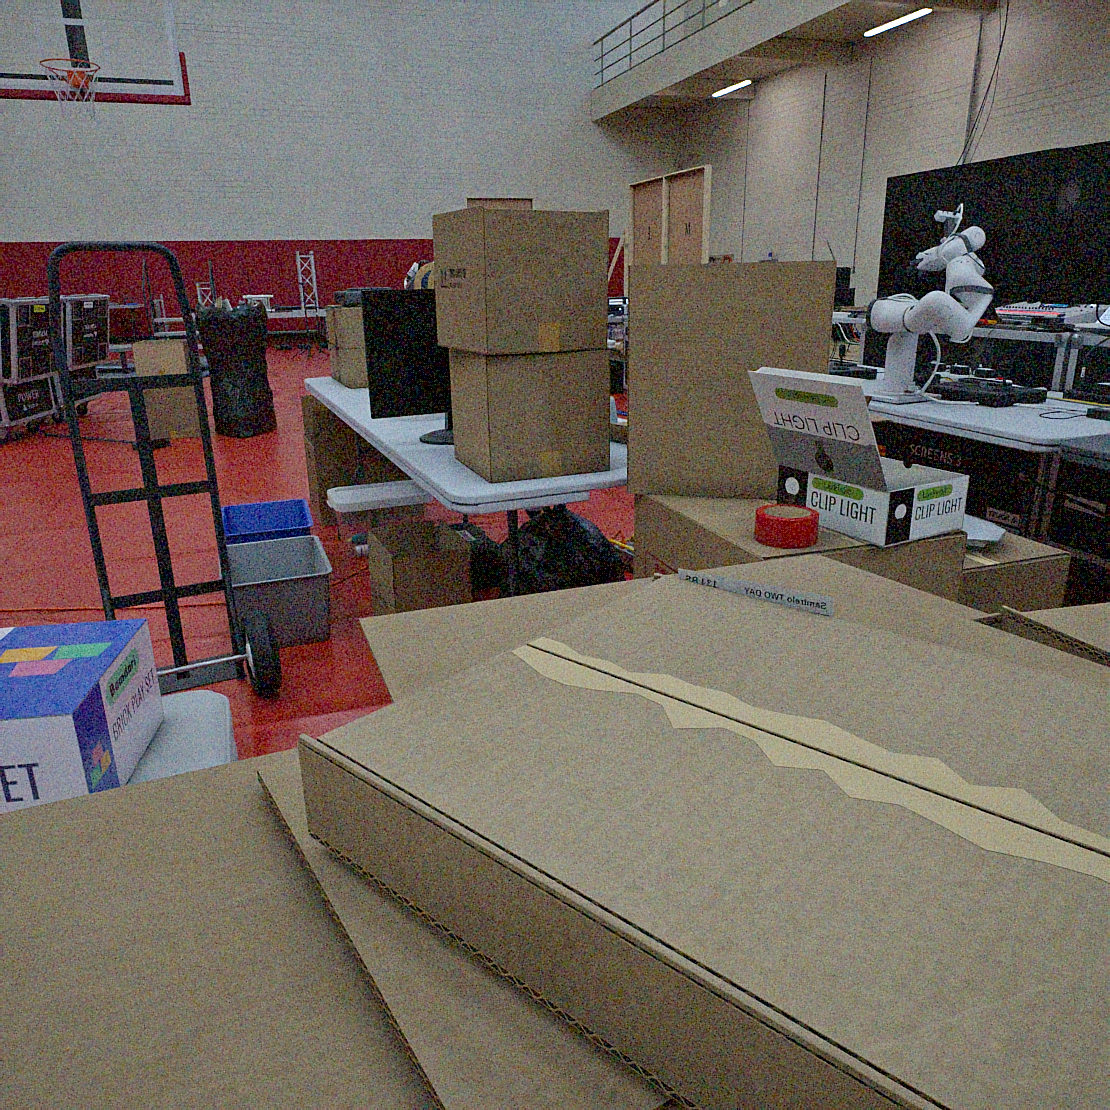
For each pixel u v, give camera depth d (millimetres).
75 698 1475
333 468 4149
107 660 1620
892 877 266
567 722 362
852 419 1364
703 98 18182
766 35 12407
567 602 736
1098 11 9929
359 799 332
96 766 1512
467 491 1811
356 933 325
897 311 2725
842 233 14665
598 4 18264
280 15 16521
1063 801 303
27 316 6386
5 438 6567
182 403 6586
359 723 363
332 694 2518
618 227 19793
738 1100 231
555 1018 287
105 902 370
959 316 2537
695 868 271
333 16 16802
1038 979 227
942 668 402
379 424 2652
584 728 357
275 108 16945
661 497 1769
